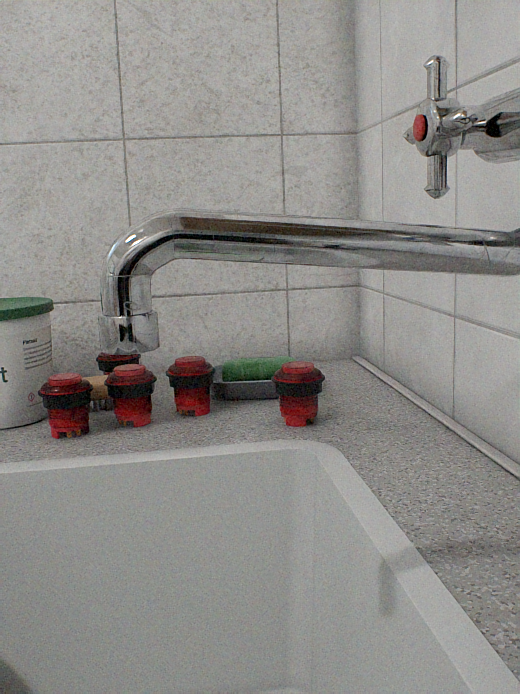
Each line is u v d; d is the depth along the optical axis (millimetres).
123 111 800
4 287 819
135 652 562
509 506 430
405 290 714
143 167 816
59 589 545
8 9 759
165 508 548
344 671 458
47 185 804
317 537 537
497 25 479
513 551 373
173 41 793
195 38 796
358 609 422
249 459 553
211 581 563
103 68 787
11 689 551
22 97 780
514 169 473
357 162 854
